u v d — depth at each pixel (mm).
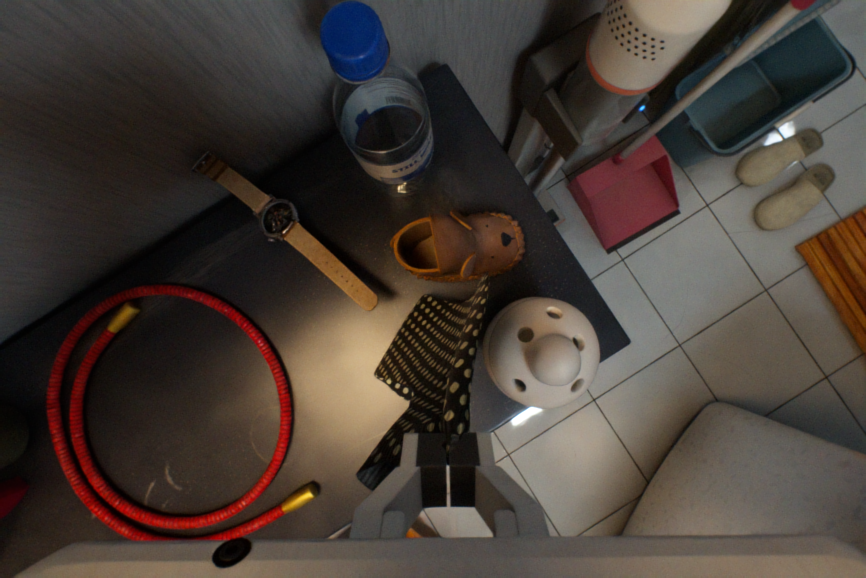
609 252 1301
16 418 412
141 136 310
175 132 326
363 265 420
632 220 1300
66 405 423
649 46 359
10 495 402
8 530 419
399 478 130
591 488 1272
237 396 418
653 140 1218
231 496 414
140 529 410
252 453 415
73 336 415
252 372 419
